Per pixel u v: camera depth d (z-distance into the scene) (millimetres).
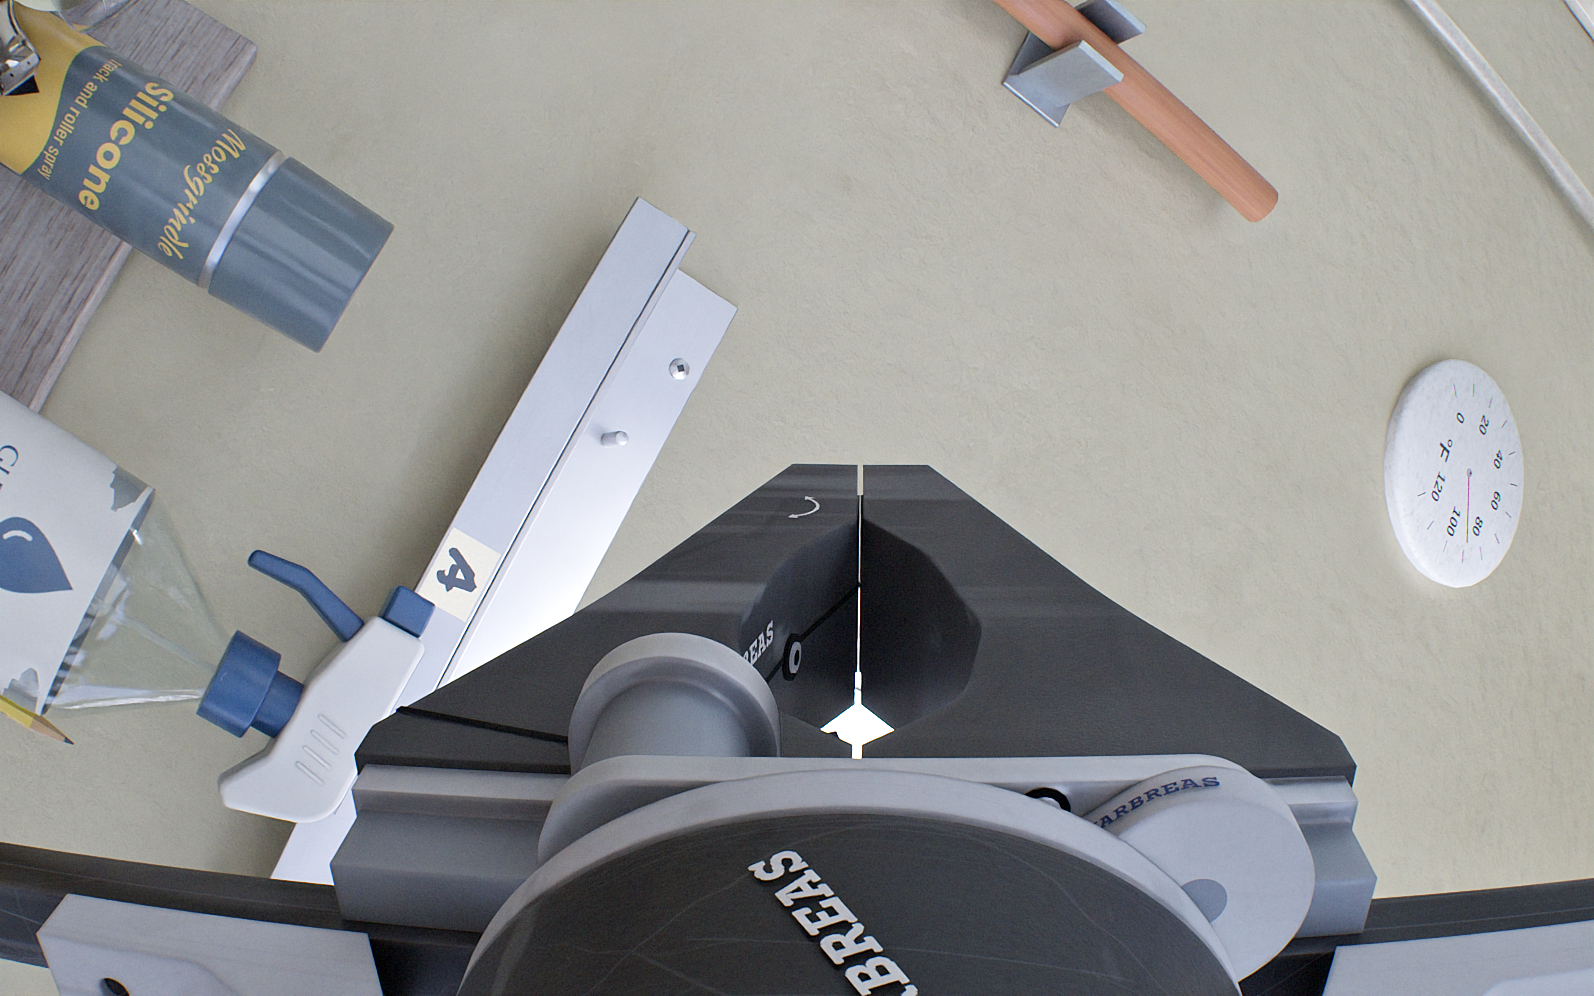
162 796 506
